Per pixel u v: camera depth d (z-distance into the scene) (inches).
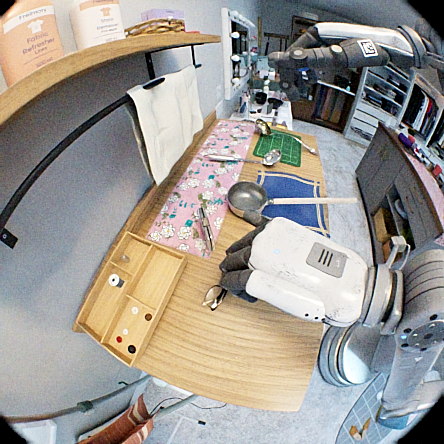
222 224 20.94
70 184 11.53
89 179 13.45
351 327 30.17
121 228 19.62
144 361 12.41
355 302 4.23
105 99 11.88
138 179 20.65
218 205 22.57
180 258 15.74
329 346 31.73
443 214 17.43
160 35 6.25
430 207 20.77
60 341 10.63
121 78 12.33
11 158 5.72
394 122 66.47
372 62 3.31
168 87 11.27
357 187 69.87
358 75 62.55
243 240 8.68
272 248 6.66
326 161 81.61
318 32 3.84
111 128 14.03
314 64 5.05
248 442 19.33
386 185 44.17
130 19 8.52
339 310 4.42
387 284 3.68
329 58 4.35
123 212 19.40
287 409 8.53
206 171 26.53
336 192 68.46
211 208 22.35
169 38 7.00
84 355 13.81
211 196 23.49
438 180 25.03
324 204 21.72
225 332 14.10
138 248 16.81
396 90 54.62
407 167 31.47
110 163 15.47
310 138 31.95
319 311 4.83
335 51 3.92
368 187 57.81
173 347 13.38
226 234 20.14
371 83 67.10
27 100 2.42
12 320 5.74
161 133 12.77
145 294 14.10
